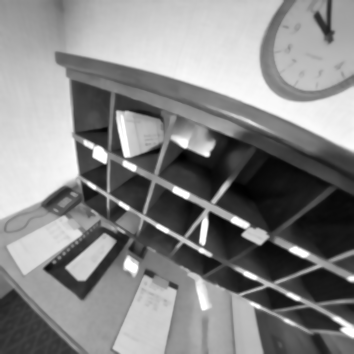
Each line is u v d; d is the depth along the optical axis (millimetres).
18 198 570
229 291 376
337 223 220
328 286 263
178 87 162
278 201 249
